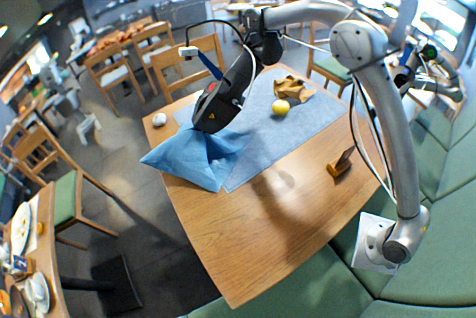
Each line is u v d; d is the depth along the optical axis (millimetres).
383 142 496
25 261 229
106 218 1126
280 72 750
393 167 211
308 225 373
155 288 851
